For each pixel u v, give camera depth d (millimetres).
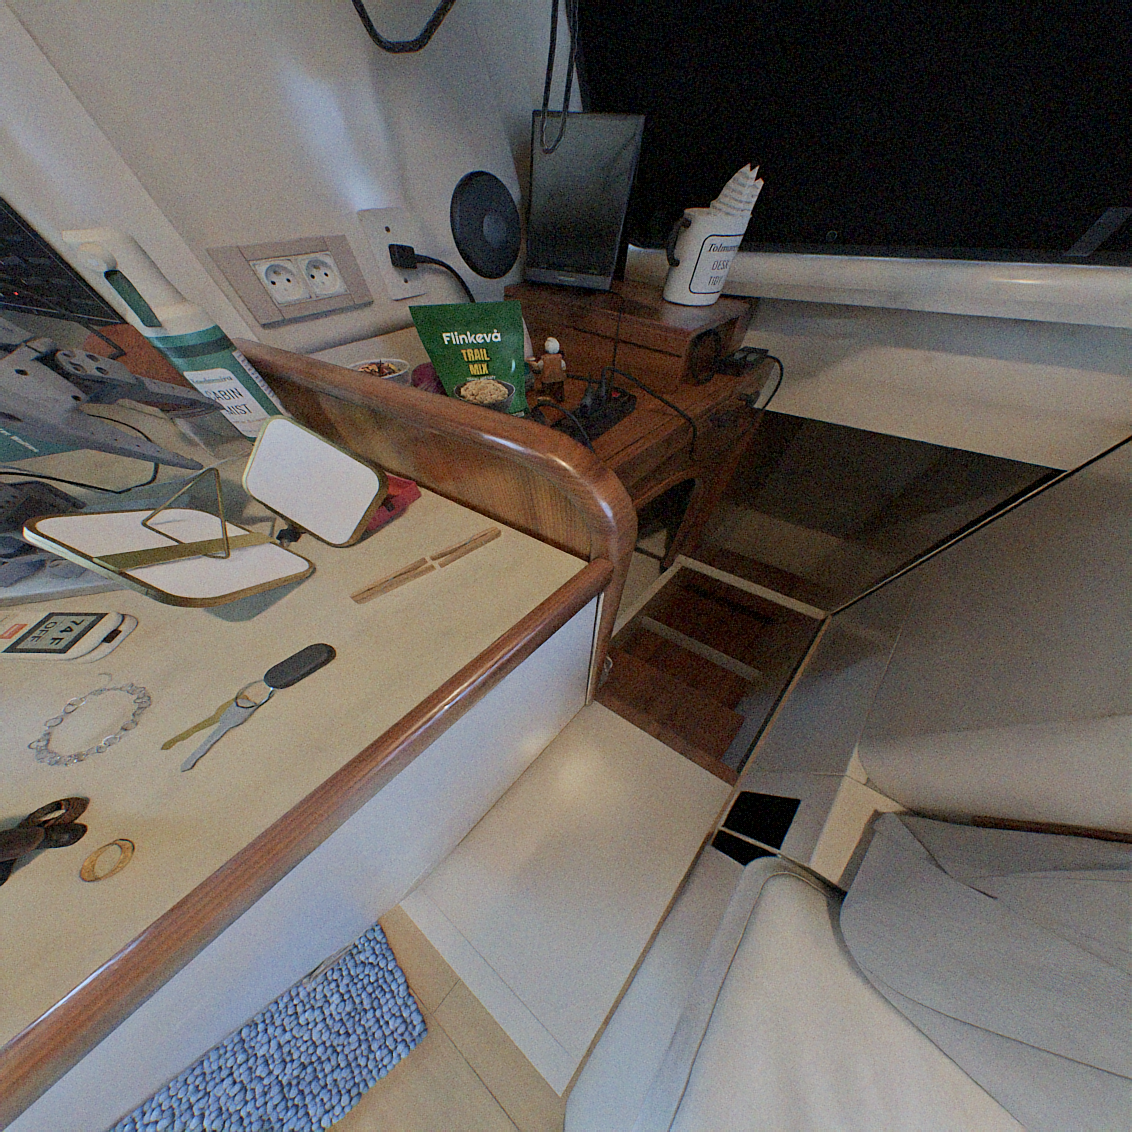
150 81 317
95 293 389
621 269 676
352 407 381
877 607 967
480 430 270
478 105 487
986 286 489
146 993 166
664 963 649
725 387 661
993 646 513
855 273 548
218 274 411
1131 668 344
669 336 566
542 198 573
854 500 1782
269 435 340
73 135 313
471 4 435
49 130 304
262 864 178
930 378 652
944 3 354
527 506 332
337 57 381
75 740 244
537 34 477
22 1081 138
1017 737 393
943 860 391
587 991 690
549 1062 636
